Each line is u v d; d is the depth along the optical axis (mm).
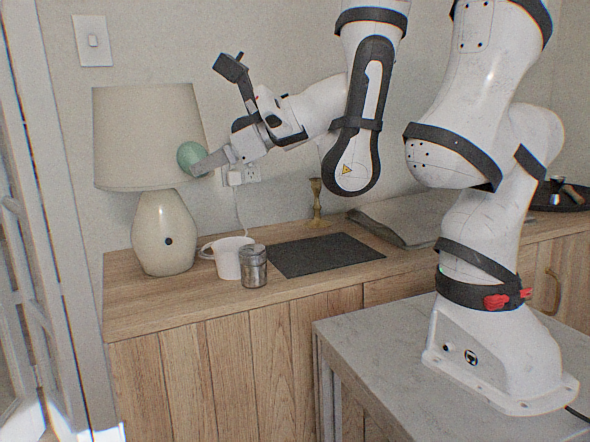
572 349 711
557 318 1283
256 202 1340
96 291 1223
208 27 1168
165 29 1131
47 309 1223
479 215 631
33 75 1034
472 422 571
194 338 858
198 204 1273
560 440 538
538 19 536
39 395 1879
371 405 652
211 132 1238
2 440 1425
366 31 669
